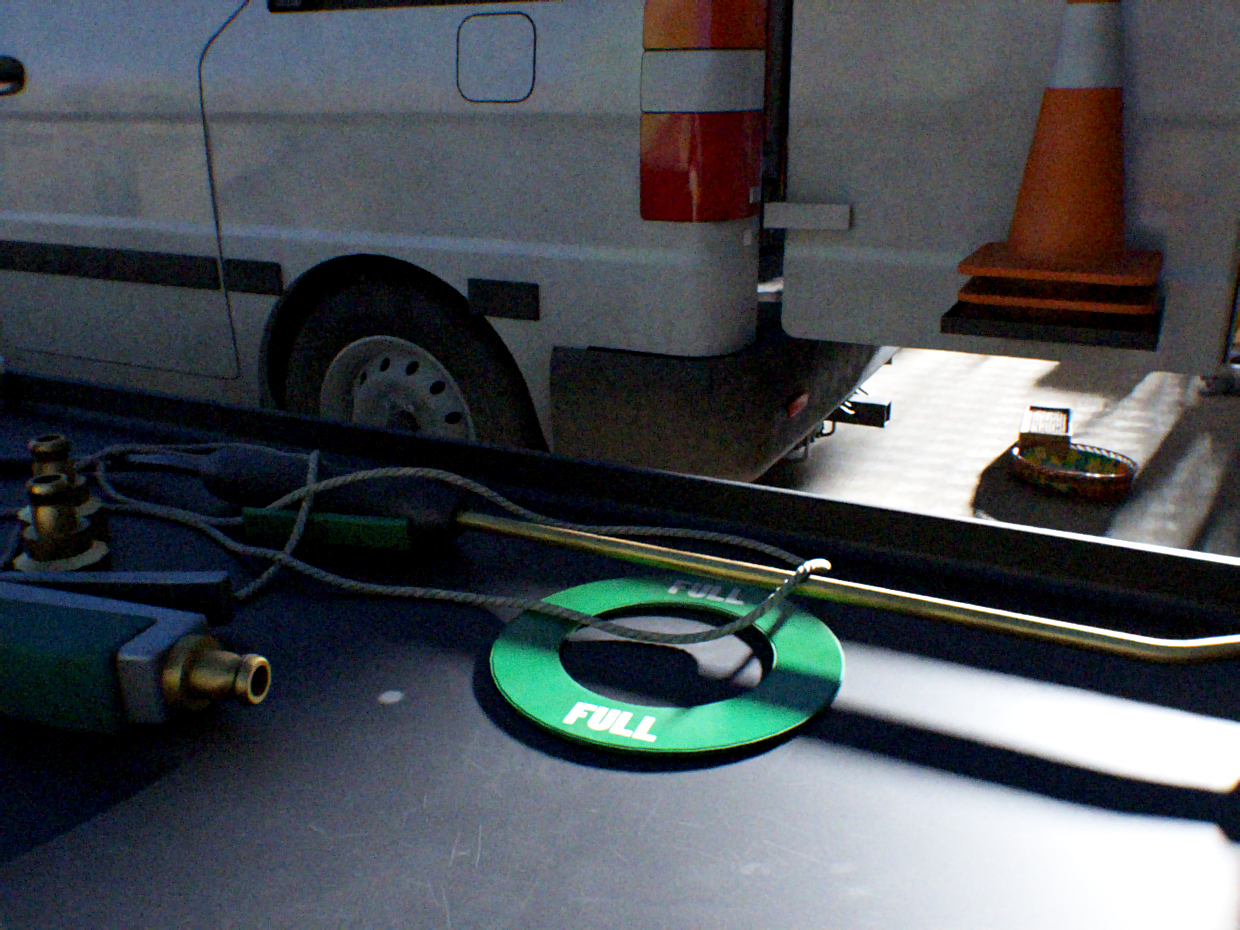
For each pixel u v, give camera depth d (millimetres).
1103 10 1522
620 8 1881
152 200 2484
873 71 1865
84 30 2441
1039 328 1578
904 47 1832
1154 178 1730
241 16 2244
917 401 3693
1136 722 350
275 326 2494
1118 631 406
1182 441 3267
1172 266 1755
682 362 2009
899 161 1895
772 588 413
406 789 322
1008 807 310
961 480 2980
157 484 566
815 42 1893
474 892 281
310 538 479
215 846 299
